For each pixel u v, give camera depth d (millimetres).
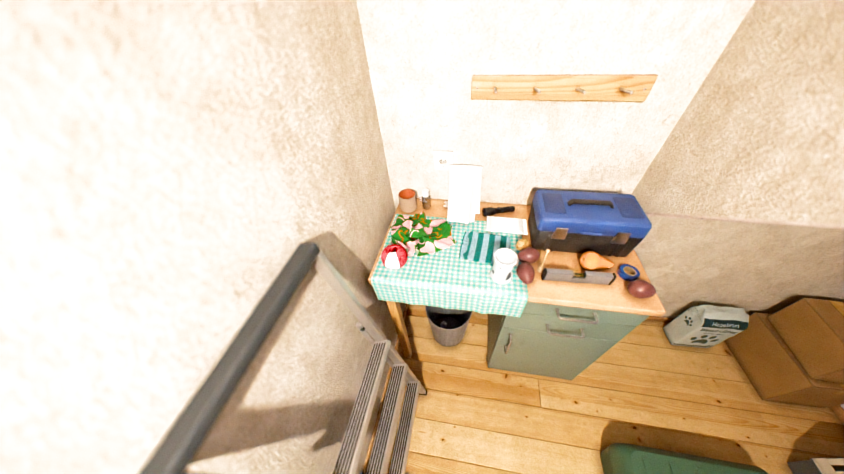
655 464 1023
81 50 249
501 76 817
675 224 1131
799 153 520
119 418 302
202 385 388
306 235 620
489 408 1369
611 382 1431
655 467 1016
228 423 451
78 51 247
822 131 488
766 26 603
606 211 878
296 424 648
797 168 521
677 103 811
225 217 411
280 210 528
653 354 1525
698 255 1236
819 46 504
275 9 471
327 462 833
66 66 241
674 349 1540
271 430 560
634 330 1628
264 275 501
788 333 1277
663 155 897
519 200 1166
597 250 936
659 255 1273
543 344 1122
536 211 945
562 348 1122
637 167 976
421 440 1286
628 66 764
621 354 1531
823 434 1243
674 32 697
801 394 1231
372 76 890
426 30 776
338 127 718
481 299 888
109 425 294
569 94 823
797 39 541
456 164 1085
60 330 252
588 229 869
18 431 233
